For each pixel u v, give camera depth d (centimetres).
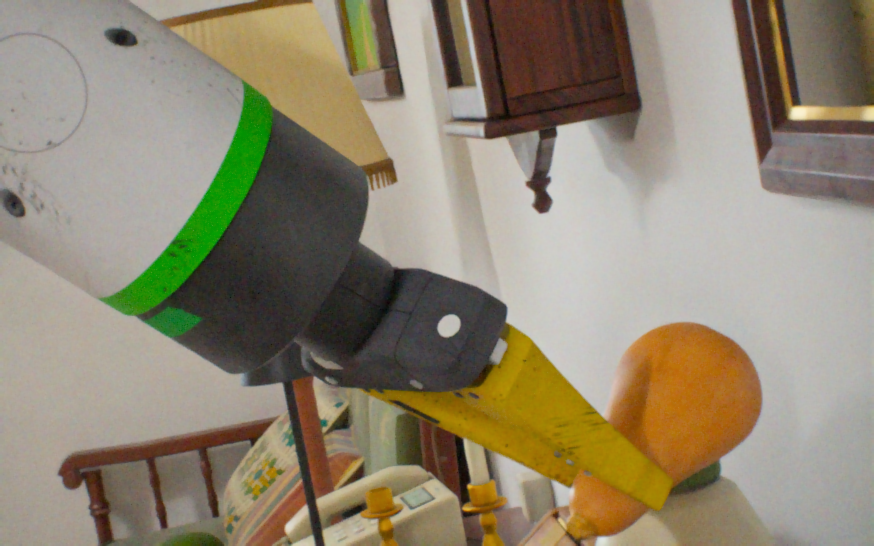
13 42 68.9
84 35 70.6
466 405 86.0
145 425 453.3
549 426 80.2
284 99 258.8
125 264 73.0
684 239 139.2
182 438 442.4
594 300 181.9
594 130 165.0
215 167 72.6
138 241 72.4
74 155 70.4
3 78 68.9
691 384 87.1
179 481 455.0
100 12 71.6
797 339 114.7
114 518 454.2
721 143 123.2
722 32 117.7
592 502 85.1
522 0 142.9
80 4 71.1
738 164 120.1
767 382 123.7
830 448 112.3
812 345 111.8
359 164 262.4
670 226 142.9
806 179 96.8
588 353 191.5
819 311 109.0
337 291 78.1
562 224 191.6
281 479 377.0
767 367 123.0
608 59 143.9
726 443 88.1
